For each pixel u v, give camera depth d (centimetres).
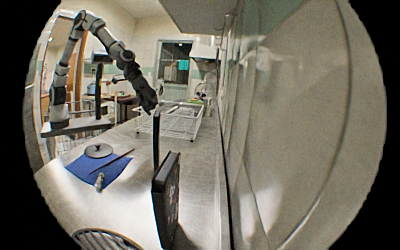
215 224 23.8
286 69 12.0
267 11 16.4
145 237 19.2
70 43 42.7
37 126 84.6
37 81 76.8
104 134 62.7
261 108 18.8
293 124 10.2
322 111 6.7
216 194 32.3
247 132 24.8
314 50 7.3
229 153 41.8
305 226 5.2
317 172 6.2
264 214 11.5
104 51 68.9
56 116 48.8
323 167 5.8
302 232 5.2
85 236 11.1
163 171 16.6
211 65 311.3
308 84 8.4
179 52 781.1
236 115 38.4
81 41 158.9
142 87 53.5
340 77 5.0
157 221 14.9
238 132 32.9
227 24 70.7
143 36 306.1
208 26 77.3
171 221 18.1
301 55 9.2
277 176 11.3
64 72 48.1
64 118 54.5
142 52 313.8
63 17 86.7
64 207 15.2
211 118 125.2
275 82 14.6
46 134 41.5
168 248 16.5
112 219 20.7
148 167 44.6
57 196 16.5
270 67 16.3
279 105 13.3
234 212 22.9
